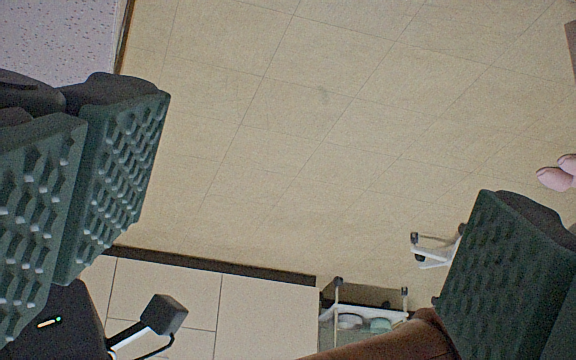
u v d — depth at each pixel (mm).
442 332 445
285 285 3578
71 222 84
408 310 4220
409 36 1826
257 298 3499
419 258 3248
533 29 1770
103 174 87
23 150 58
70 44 560
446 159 2433
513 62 1901
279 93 2113
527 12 1713
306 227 3090
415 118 2197
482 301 99
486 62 1908
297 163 2529
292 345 3447
